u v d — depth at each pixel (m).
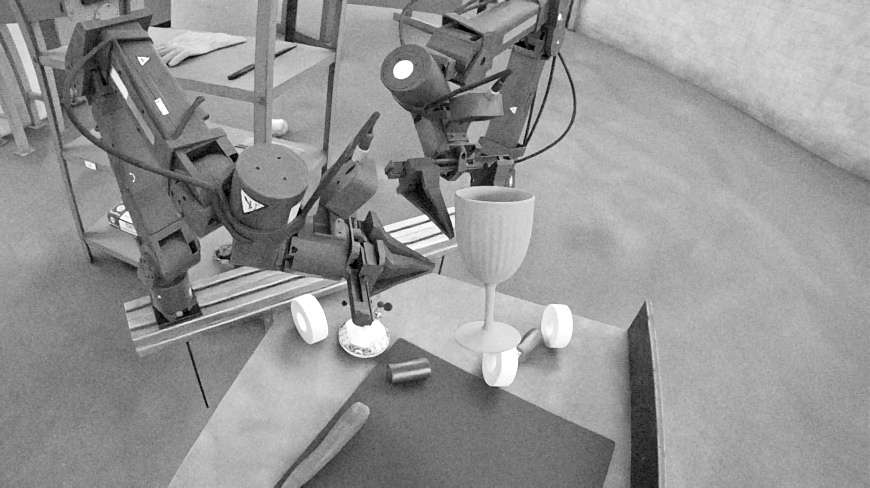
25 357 1.320
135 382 1.381
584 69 5.547
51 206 1.967
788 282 2.579
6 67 2.300
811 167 5.022
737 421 1.645
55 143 1.391
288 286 0.721
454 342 0.744
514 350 0.659
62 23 2.601
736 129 5.276
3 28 2.165
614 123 4.113
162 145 0.410
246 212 0.367
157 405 1.340
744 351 1.993
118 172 0.500
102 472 1.109
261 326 1.694
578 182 3.013
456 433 0.611
